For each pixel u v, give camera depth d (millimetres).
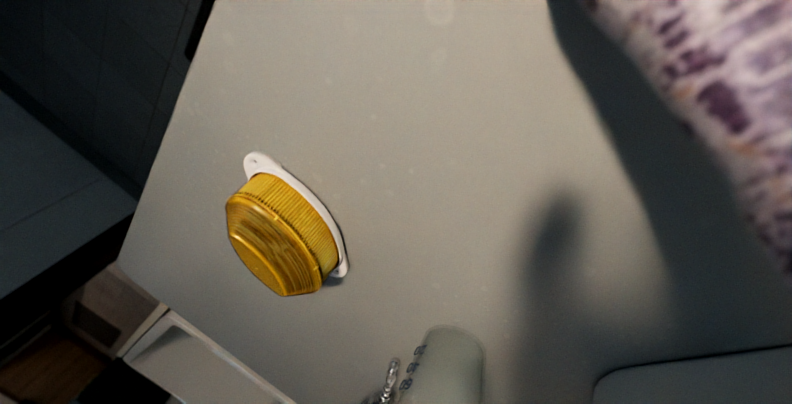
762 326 187
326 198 250
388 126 196
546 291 227
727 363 198
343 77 188
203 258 378
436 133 188
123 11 1357
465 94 169
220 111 236
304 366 462
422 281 267
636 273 195
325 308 347
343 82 189
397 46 167
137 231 397
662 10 84
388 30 164
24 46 1708
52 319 5463
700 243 172
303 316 375
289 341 429
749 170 82
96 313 4396
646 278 195
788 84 73
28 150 1835
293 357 456
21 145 1825
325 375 454
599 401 239
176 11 1270
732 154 84
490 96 166
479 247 225
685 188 159
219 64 212
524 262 219
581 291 217
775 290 172
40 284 1633
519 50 150
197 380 965
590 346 243
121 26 1407
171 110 1601
